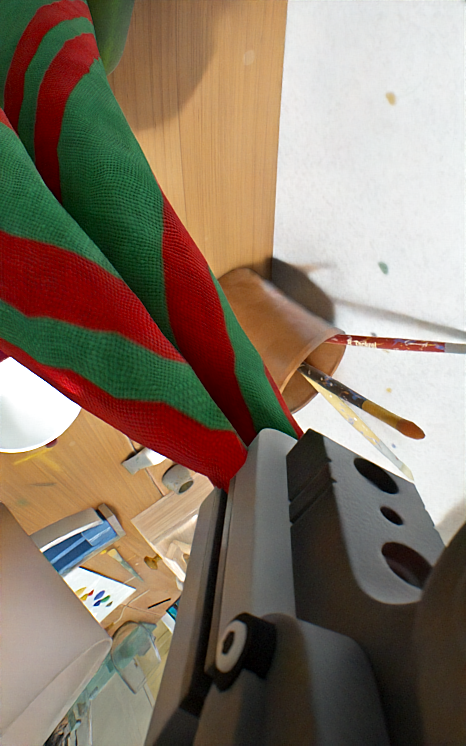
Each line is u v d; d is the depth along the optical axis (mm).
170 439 56
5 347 62
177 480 566
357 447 605
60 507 420
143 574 724
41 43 93
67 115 82
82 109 84
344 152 382
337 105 363
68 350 56
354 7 305
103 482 468
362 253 424
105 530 481
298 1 334
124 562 603
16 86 90
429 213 352
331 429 629
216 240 426
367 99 341
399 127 334
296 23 348
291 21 350
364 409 316
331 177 406
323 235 450
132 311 60
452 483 495
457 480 485
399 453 541
